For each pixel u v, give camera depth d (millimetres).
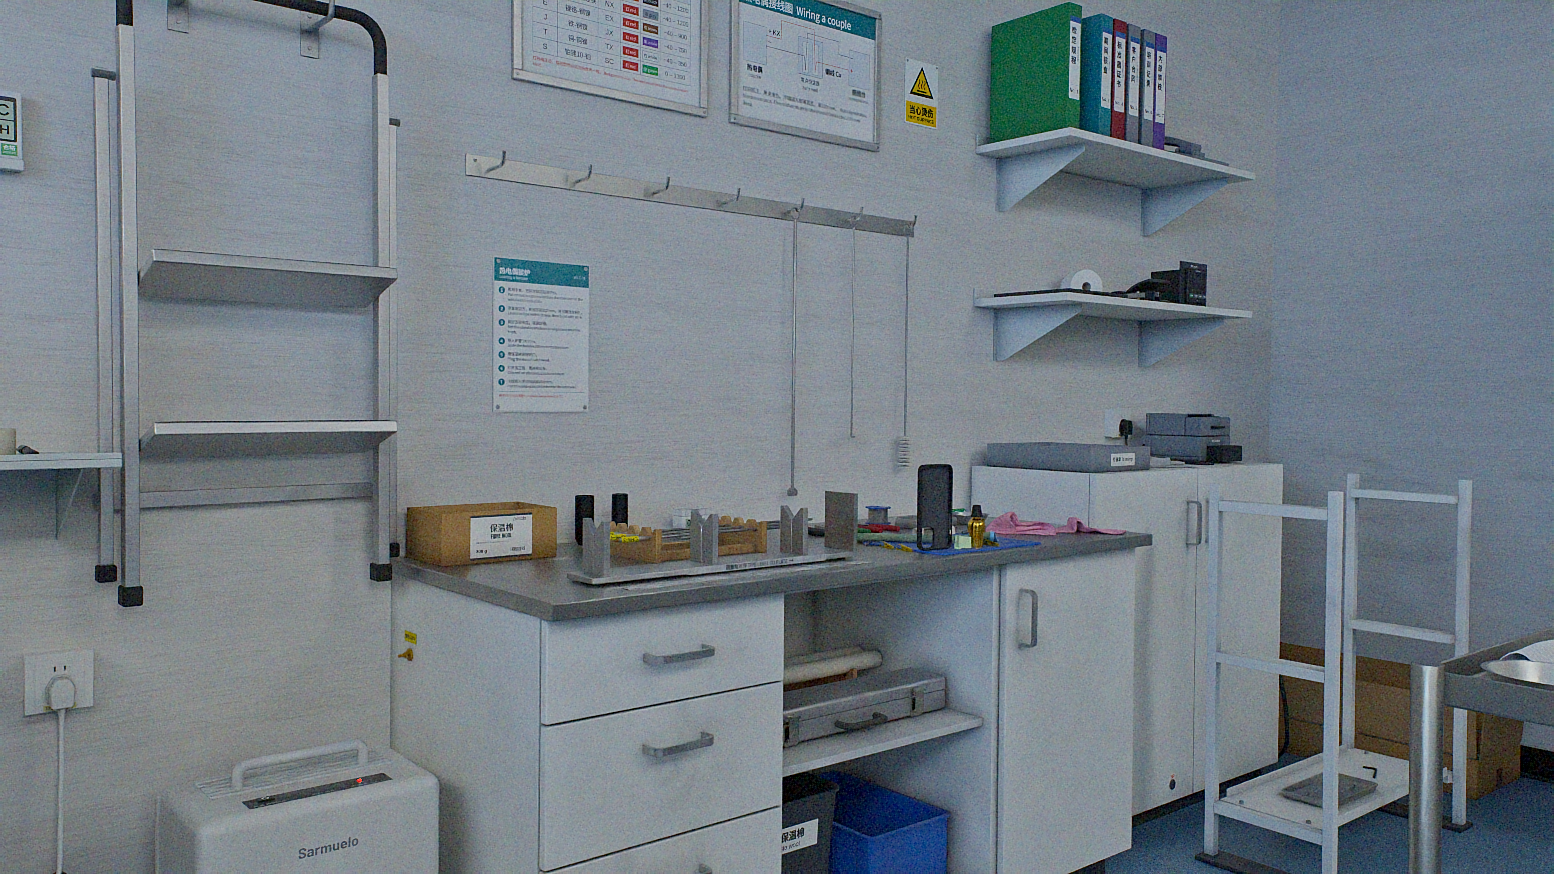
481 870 1857
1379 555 3865
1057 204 3344
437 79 2160
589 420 2383
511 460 2274
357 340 2078
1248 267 4024
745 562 1999
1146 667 2981
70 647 1813
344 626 2077
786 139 2696
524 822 1748
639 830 1810
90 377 1820
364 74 2075
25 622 1776
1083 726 2538
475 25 2205
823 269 2780
